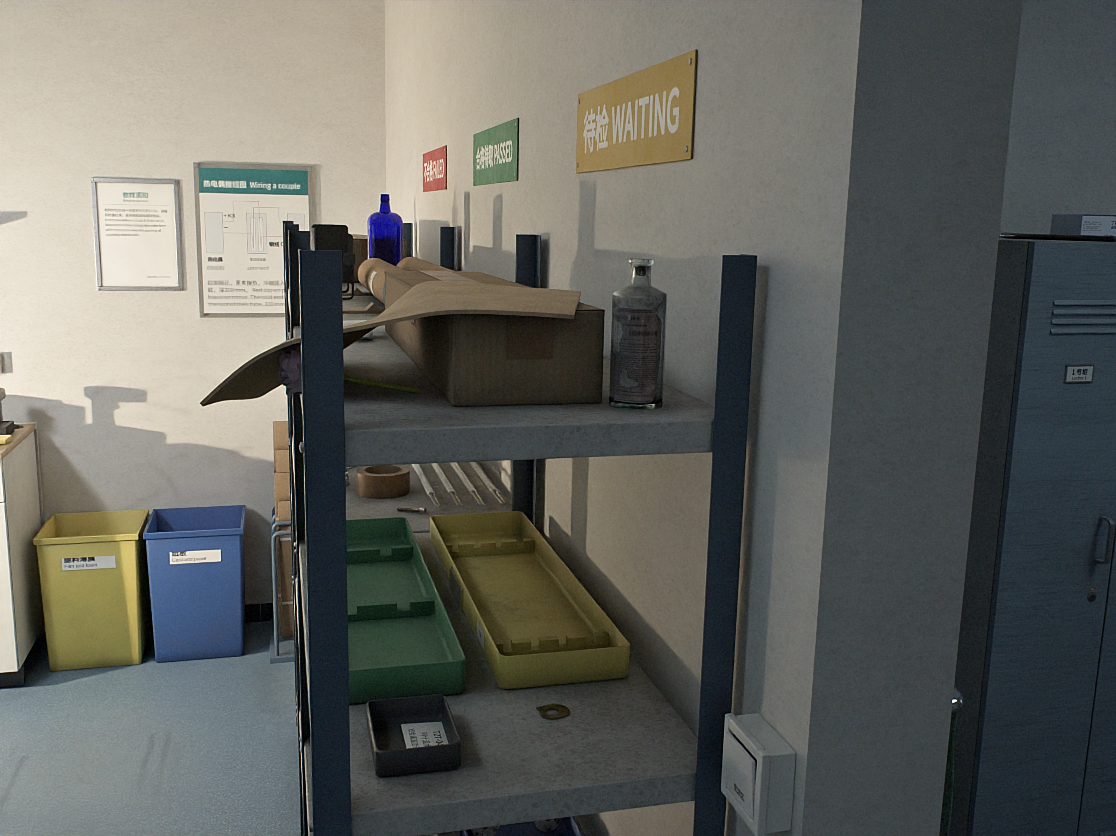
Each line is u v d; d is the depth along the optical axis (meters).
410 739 1.142
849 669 0.959
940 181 0.889
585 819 1.704
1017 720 2.610
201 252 4.361
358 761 1.107
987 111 0.887
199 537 4.205
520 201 2.037
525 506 1.949
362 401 1.083
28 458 4.211
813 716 0.958
